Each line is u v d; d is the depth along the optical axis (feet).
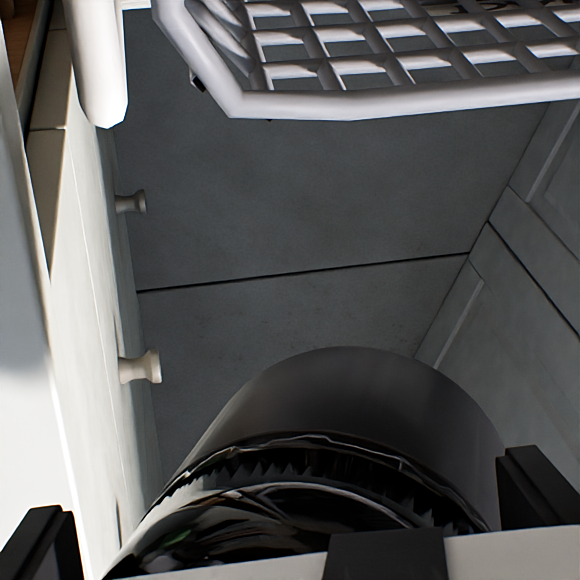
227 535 0.517
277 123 3.788
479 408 0.777
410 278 4.220
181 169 3.812
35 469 0.970
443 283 4.259
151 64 3.600
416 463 0.608
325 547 0.506
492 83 0.933
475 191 4.071
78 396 1.241
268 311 4.181
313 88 3.745
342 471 0.566
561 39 1.040
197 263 4.017
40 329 0.899
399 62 1.005
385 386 0.708
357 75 3.749
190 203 3.886
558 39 1.040
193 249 3.984
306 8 1.181
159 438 4.401
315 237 4.050
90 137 2.085
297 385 0.710
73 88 1.773
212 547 0.517
